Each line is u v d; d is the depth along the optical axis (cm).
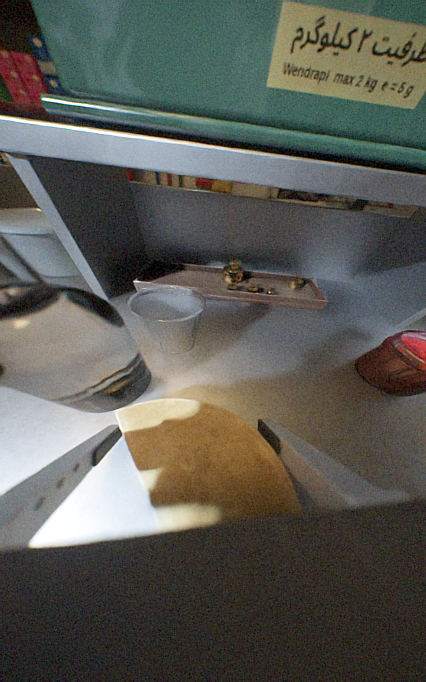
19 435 11.9
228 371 17.4
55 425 12.6
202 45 9.6
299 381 17.4
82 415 13.2
